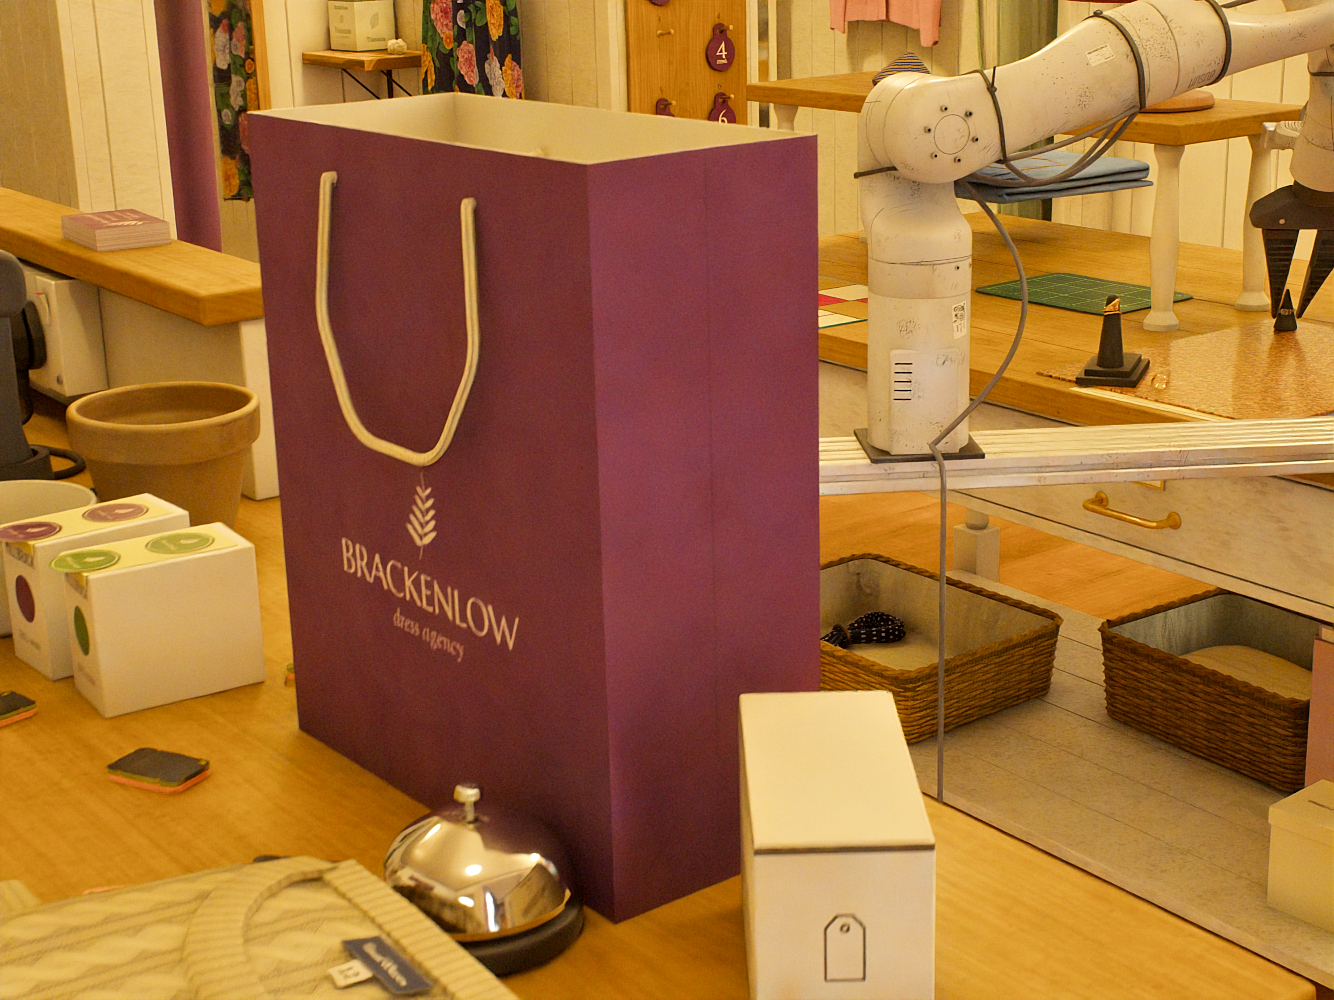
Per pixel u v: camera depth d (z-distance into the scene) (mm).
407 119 966
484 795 868
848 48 5642
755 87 2944
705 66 4191
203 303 1319
